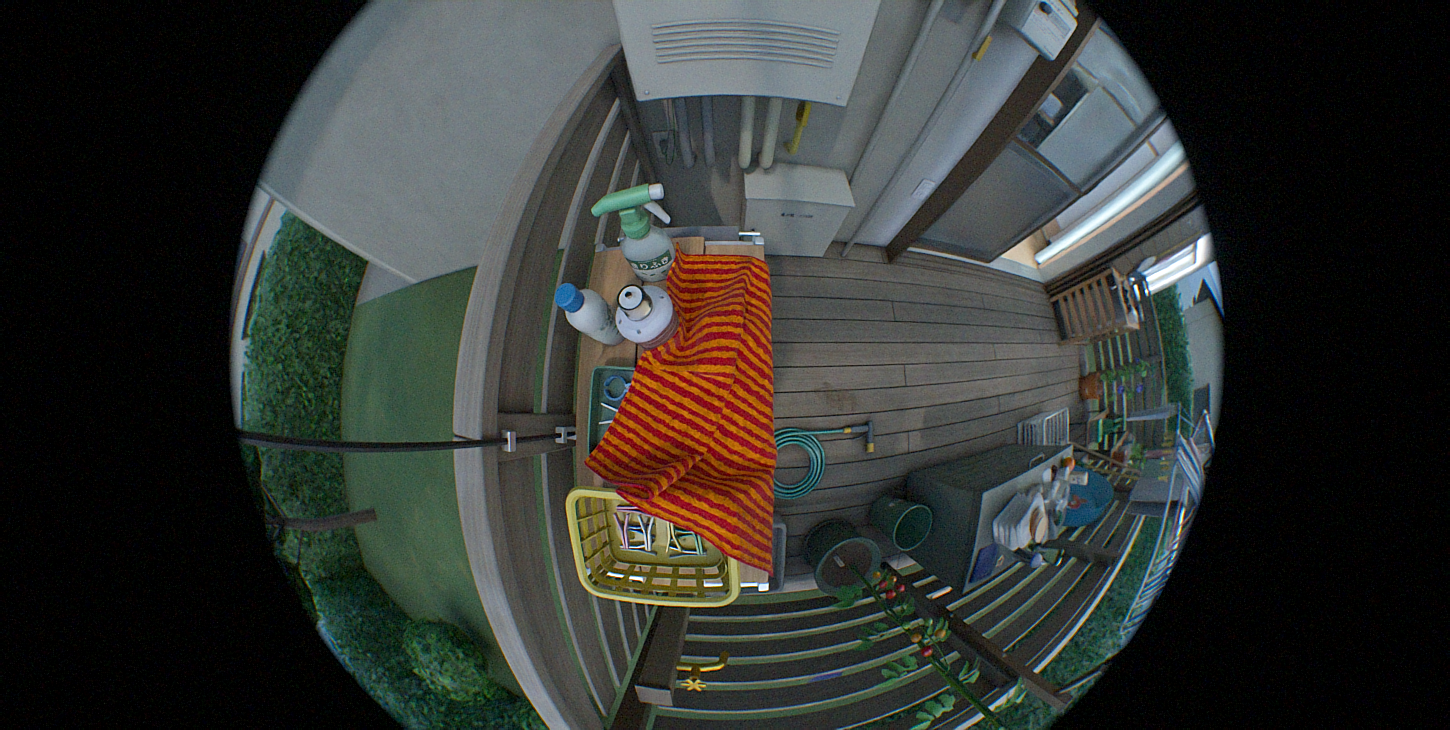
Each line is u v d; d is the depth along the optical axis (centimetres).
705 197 115.5
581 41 38.5
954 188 80.0
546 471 39.6
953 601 61.4
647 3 22.6
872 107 62.1
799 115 60.6
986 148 55.5
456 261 135.0
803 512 116.4
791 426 125.6
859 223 128.3
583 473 39.2
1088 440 87.4
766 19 27.3
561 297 28.4
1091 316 93.7
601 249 47.8
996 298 141.2
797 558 110.8
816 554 95.1
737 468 37.3
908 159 71.0
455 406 22.5
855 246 146.4
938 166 79.2
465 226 104.5
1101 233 66.3
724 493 31.1
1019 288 143.9
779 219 103.0
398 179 52.3
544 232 39.4
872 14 21.5
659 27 28.3
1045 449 79.5
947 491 85.3
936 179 86.6
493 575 18.1
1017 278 146.0
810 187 91.1
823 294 139.6
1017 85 27.7
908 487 114.6
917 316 137.4
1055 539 51.9
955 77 34.8
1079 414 118.5
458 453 21.3
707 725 28.0
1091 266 85.3
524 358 36.4
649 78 40.4
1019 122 35.7
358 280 148.7
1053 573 36.3
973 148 61.9
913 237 117.1
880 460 121.0
